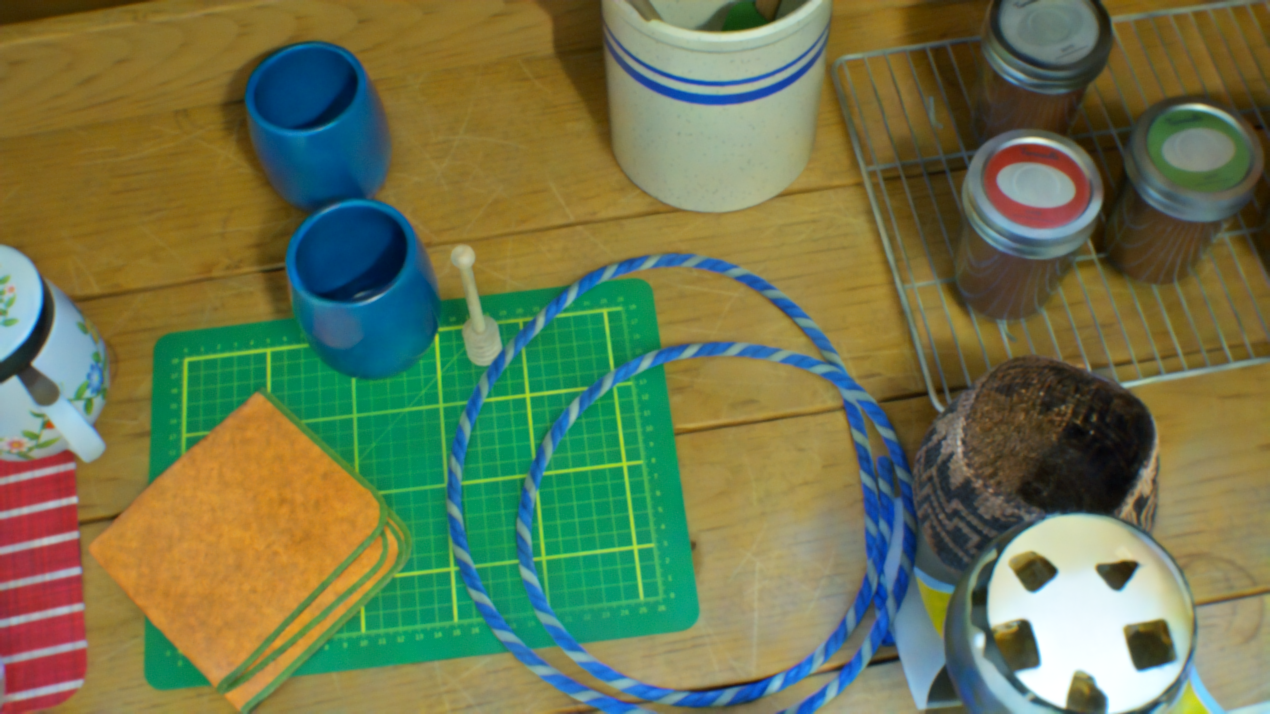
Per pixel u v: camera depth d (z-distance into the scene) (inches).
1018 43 32.92
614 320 34.93
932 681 30.66
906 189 35.86
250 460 33.06
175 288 35.83
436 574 32.05
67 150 37.95
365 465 33.33
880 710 30.47
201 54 36.66
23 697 30.95
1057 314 34.79
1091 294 35.03
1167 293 34.98
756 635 31.32
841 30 39.05
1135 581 24.49
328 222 32.63
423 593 31.85
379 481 33.13
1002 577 24.61
